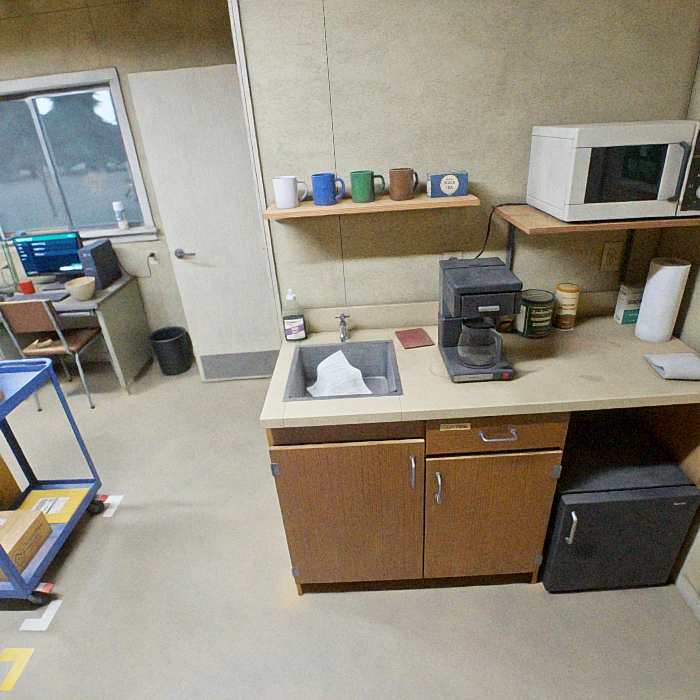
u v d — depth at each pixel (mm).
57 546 1870
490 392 1365
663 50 1396
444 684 1444
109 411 3057
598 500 1461
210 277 2956
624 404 1298
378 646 1570
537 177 1453
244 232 2830
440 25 1374
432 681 1455
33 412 3107
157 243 3297
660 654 1464
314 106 1480
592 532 1523
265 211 1478
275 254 1710
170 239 2833
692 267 1514
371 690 1444
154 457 2589
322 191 1468
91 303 2853
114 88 2820
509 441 1385
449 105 1477
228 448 2621
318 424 1330
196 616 1712
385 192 1606
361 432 1393
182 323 3593
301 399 1400
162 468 2499
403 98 1469
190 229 2809
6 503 2083
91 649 1613
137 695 1467
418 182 1590
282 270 1739
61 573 1916
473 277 1330
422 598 1721
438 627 1615
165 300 3503
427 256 1713
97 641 1640
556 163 1307
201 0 2619
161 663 1559
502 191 1603
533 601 1674
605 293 1756
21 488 2416
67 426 2927
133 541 2054
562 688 1404
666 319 1524
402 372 1507
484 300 1293
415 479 1456
